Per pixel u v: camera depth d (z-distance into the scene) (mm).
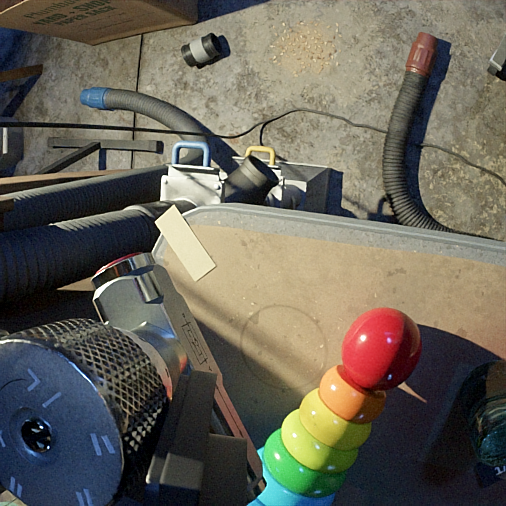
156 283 123
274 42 1229
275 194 952
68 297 469
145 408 71
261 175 766
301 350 368
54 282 416
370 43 1138
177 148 681
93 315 429
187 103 1354
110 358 71
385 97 1154
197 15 1280
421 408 341
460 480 337
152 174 891
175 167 703
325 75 1198
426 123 1129
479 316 314
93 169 1517
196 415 72
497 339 311
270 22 1221
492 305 309
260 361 383
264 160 1245
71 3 991
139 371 76
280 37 1220
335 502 383
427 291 325
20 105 1599
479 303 312
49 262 400
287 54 1223
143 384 74
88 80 1466
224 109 1317
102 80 1446
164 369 91
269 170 825
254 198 780
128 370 73
